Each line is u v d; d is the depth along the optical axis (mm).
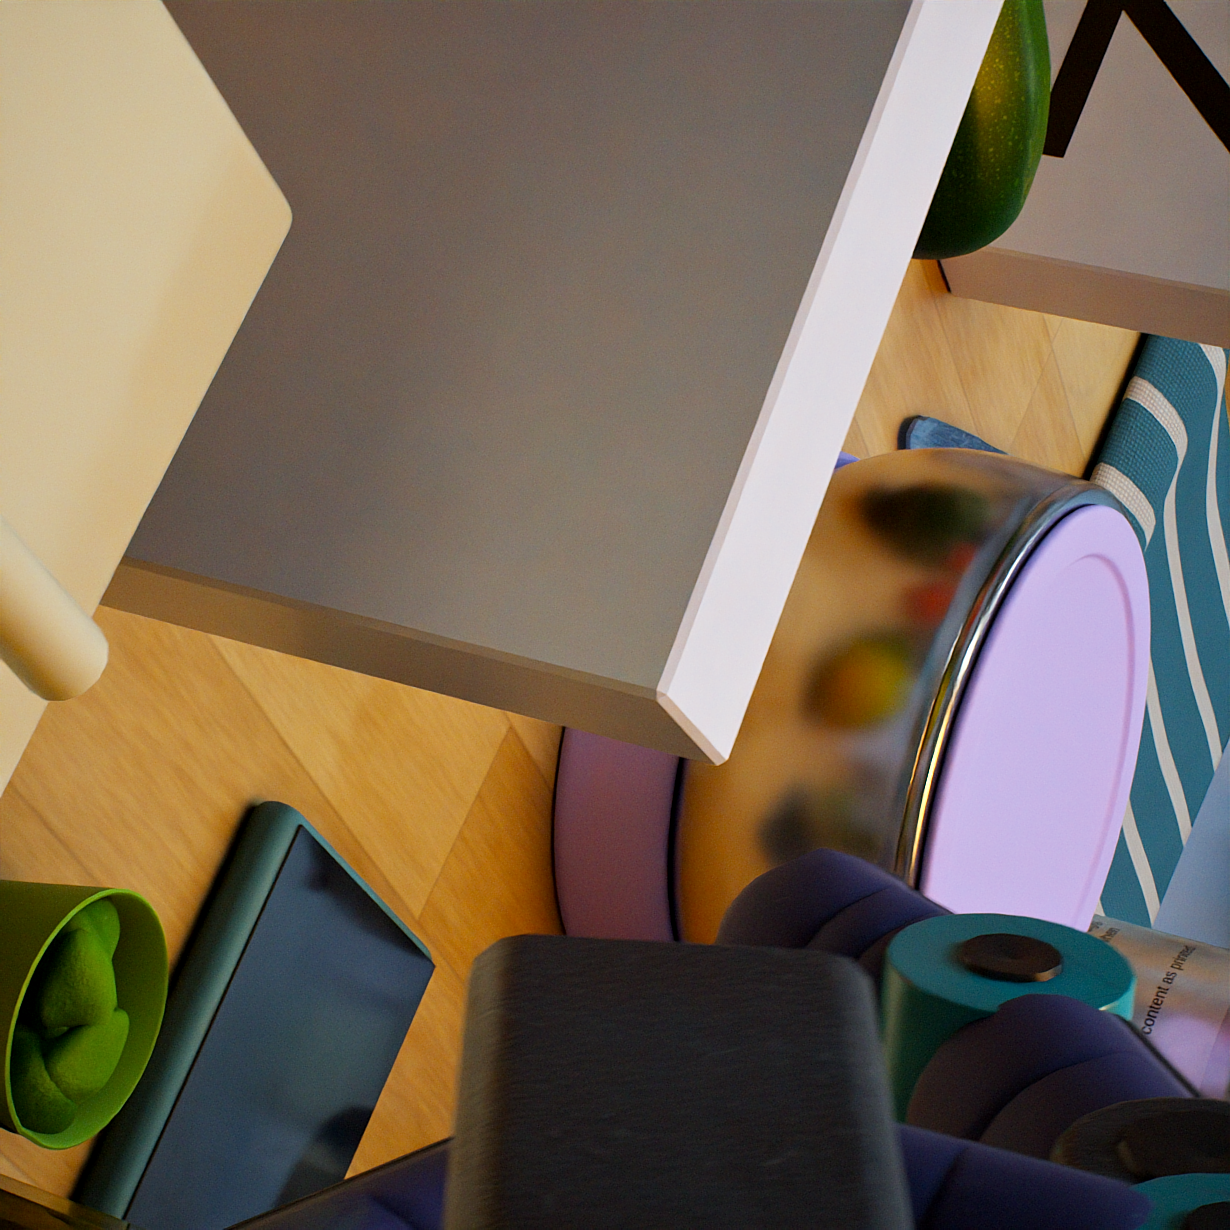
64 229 354
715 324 410
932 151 432
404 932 609
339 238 434
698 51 426
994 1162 164
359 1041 603
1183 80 788
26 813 512
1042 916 716
